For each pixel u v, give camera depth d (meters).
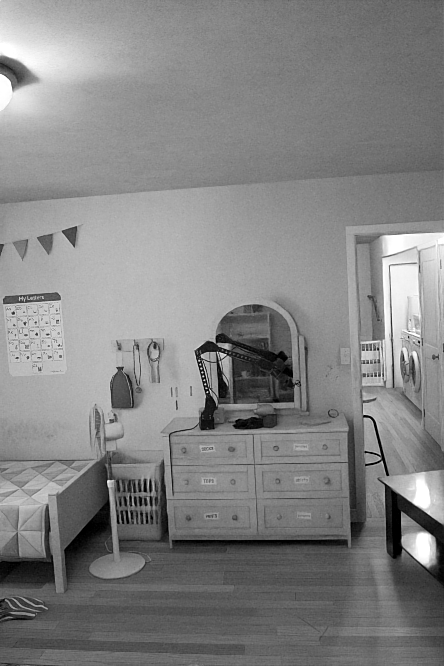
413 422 7.083
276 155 3.294
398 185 4.016
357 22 1.652
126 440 4.382
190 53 1.814
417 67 2.028
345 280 4.105
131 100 2.226
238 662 2.671
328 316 4.137
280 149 3.156
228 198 4.163
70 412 4.420
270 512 3.818
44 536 3.377
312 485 3.772
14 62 1.799
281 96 2.275
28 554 3.396
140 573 3.599
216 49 1.794
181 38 1.702
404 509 3.445
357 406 4.141
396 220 4.034
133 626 3.014
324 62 1.945
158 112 2.394
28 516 3.405
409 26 1.693
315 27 1.673
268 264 4.162
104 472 4.224
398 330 9.455
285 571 3.527
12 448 4.498
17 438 4.487
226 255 4.194
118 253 4.288
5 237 4.385
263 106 2.390
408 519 4.194
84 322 4.356
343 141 3.047
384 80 2.147
